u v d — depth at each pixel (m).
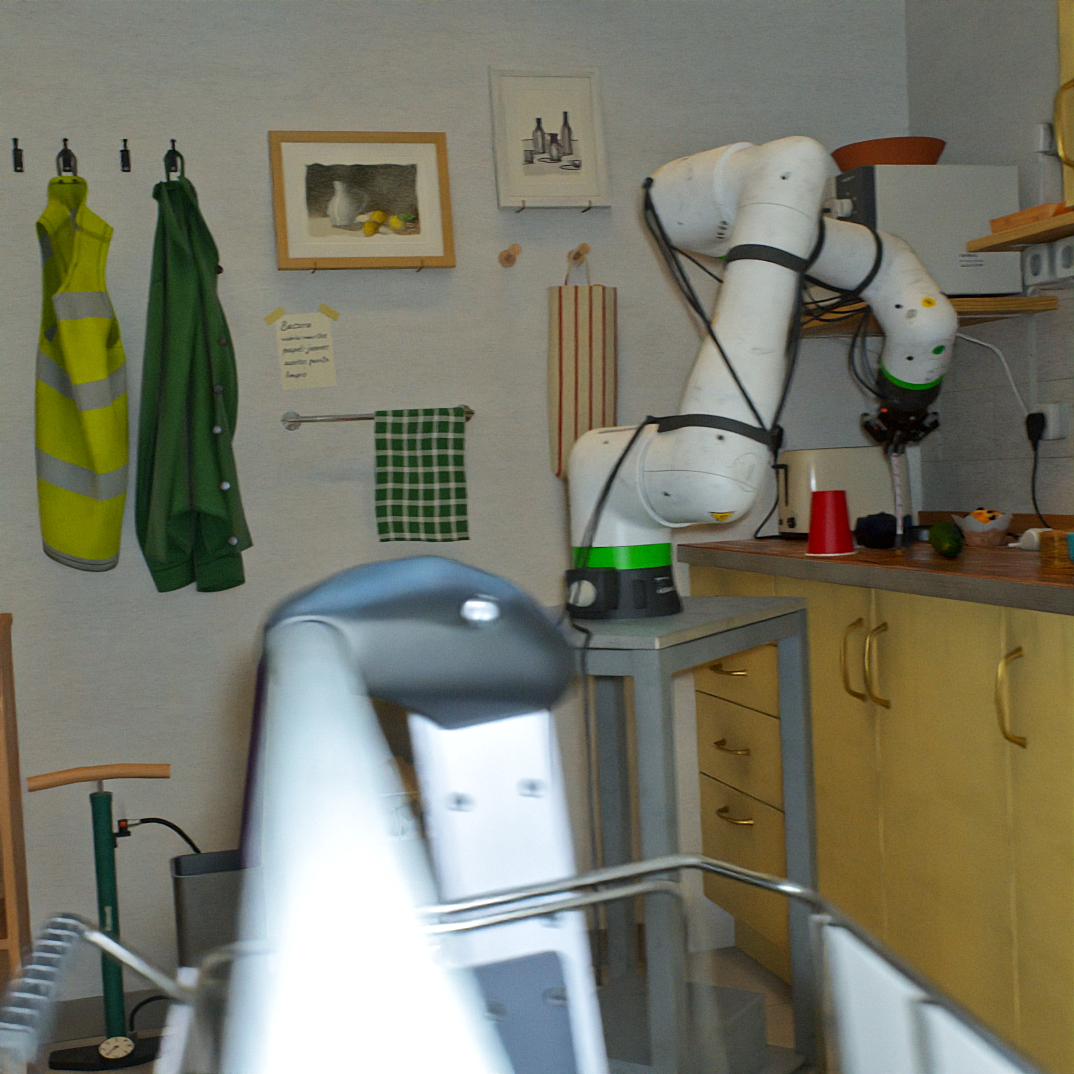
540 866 0.605
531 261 3.221
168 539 2.959
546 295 3.233
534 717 0.602
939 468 3.399
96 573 3.008
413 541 3.174
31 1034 0.399
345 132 3.091
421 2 3.142
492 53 3.185
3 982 2.978
